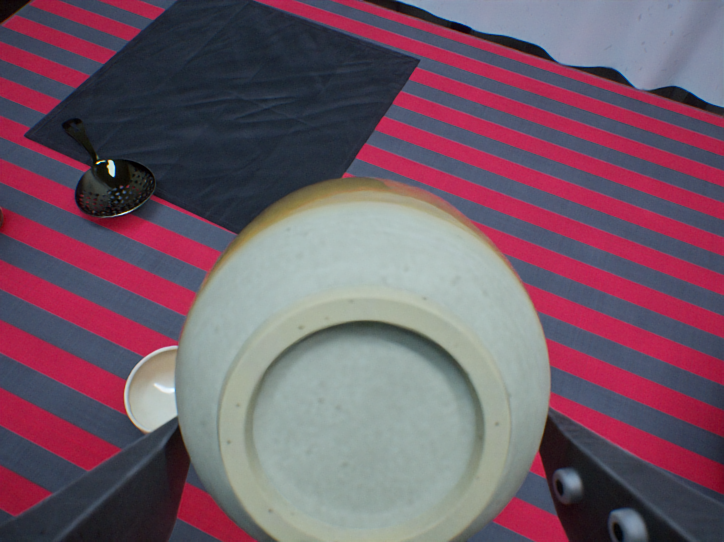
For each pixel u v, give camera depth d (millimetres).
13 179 556
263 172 576
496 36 858
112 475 95
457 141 614
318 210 102
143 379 439
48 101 613
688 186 598
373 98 641
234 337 91
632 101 662
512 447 94
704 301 525
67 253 516
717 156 623
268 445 94
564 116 643
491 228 556
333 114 624
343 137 607
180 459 116
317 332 90
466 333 87
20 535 79
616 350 494
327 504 96
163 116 609
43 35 668
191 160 579
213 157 583
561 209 573
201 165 577
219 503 101
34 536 78
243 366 87
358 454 94
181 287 504
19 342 470
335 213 100
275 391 92
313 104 631
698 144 631
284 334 87
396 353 91
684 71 662
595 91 668
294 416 93
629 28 647
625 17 636
